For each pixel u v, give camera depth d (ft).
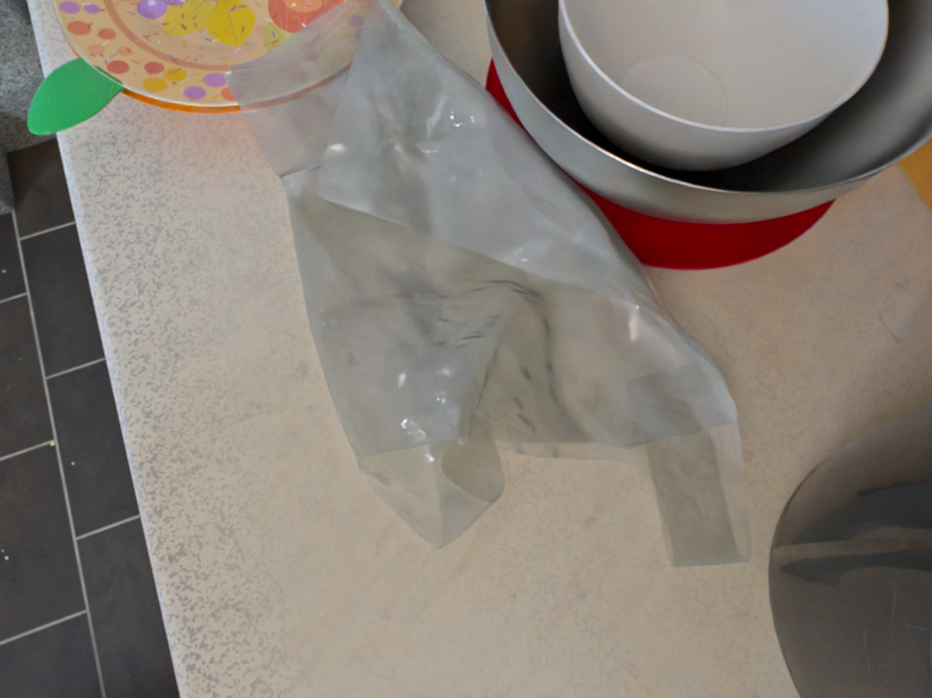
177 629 1.277
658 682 1.249
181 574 1.307
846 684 0.983
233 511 1.344
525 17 1.529
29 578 4.122
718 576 1.307
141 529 4.213
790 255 1.522
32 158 5.050
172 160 1.597
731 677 1.252
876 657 0.901
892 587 0.870
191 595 1.295
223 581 1.303
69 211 4.911
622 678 1.251
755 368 1.439
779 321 1.472
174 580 1.304
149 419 1.402
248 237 1.534
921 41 1.359
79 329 4.627
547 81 1.570
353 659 1.261
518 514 1.343
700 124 1.202
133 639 4.016
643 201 1.224
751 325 1.469
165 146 1.609
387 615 1.285
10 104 4.669
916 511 0.873
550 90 1.568
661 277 1.505
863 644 0.926
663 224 1.508
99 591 4.099
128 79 1.464
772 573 1.221
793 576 1.125
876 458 1.045
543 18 1.575
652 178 1.137
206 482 1.362
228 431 1.395
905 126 1.305
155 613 4.061
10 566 4.144
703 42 1.618
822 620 1.027
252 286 1.496
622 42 1.608
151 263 1.513
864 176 1.115
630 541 1.328
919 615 0.818
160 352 1.448
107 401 4.469
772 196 1.125
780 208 1.182
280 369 1.437
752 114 1.543
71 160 1.598
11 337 4.608
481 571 1.310
